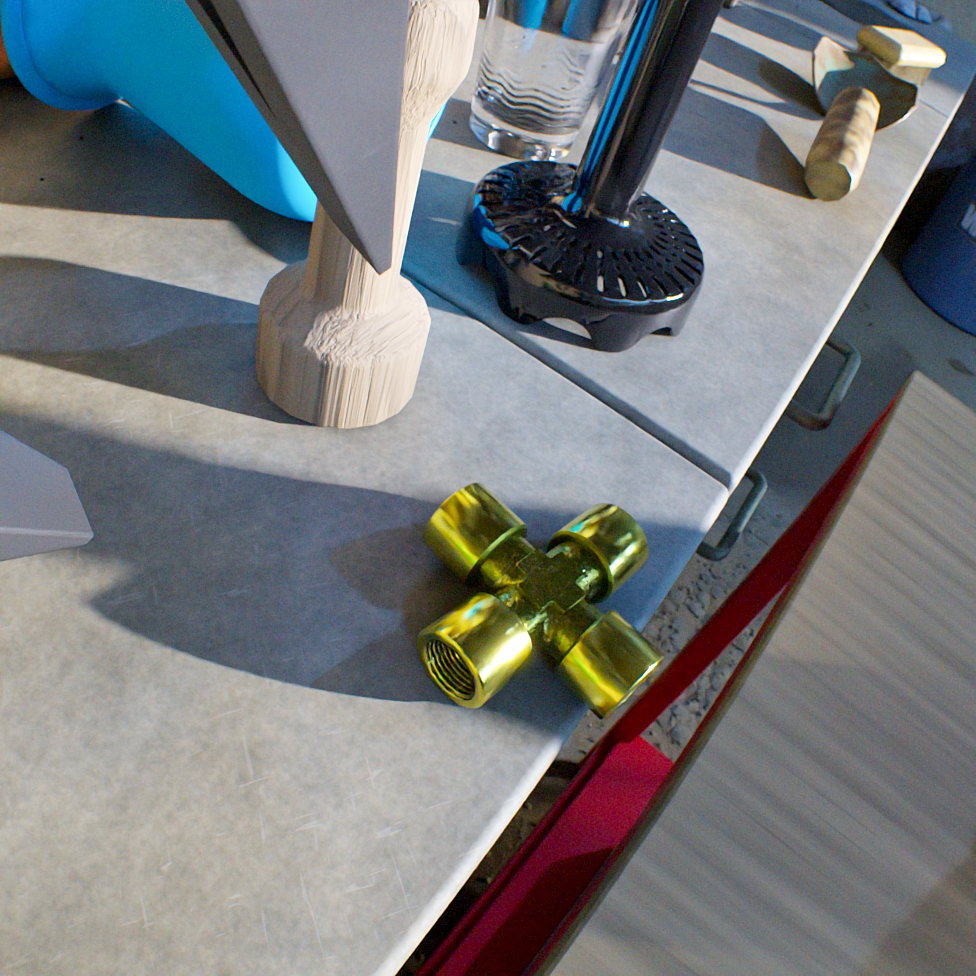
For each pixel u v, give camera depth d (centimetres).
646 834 27.4
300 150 6.5
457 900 89.6
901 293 221.6
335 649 19.2
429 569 21.4
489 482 23.9
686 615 125.5
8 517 7.0
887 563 39.5
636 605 22.4
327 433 23.5
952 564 40.9
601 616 19.2
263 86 5.8
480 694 17.9
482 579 20.3
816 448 161.8
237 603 19.3
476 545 19.9
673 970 24.4
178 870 15.0
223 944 14.4
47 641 17.3
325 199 7.4
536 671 20.3
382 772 17.6
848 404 175.6
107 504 20.0
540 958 26.8
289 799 16.6
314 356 21.4
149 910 14.4
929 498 44.0
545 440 25.6
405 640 19.9
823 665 34.2
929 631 37.3
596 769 90.5
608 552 20.5
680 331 31.4
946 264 211.9
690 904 26.0
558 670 19.2
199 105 23.9
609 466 25.6
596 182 28.2
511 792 18.0
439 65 16.3
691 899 26.1
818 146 43.5
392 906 15.7
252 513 21.1
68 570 18.5
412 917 15.7
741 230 39.0
